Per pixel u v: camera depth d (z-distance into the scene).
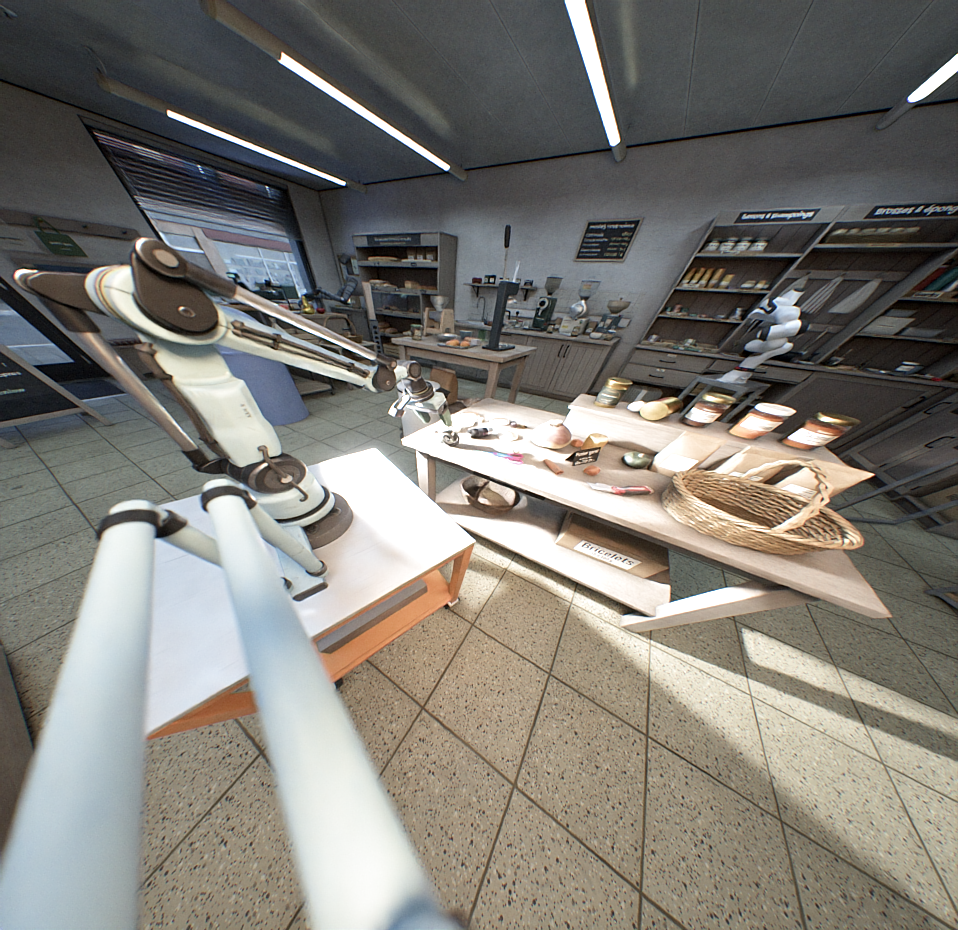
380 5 1.143
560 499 0.623
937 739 0.755
